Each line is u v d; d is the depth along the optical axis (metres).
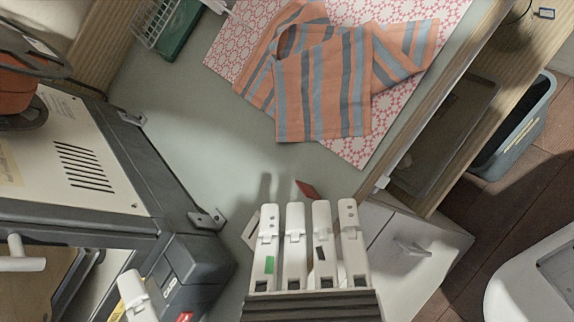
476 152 0.635
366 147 0.370
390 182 0.707
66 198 0.339
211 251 0.407
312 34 0.434
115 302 0.384
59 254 0.438
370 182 0.377
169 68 0.633
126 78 0.717
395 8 0.391
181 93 0.592
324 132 0.402
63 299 0.466
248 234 0.416
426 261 0.793
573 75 1.044
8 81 0.352
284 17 0.488
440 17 0.358
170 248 0.396
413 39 0.368
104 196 0.379
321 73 0.412
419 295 0.940
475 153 0.635
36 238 0.291
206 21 0.602
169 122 0.592
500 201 1.085
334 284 0.216
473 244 1.098
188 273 0.371
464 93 0.664
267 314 0.189
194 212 0.466
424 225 0.644
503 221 1.068
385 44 0.384
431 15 0.364
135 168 0.479
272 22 0.499
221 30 0.566
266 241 0.255
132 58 0.723
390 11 0.394
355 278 0.231
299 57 0.422
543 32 0.616
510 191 1.076
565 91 1.058
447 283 1.113
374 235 0.522
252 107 0.486
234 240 0.446
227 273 0.412
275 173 0.435
